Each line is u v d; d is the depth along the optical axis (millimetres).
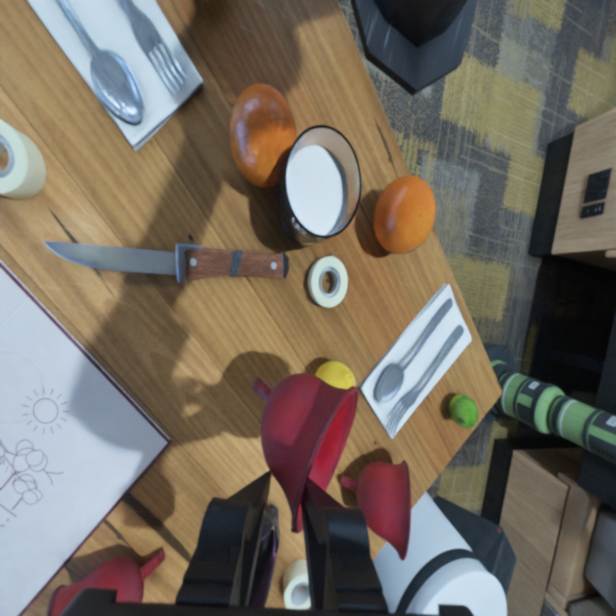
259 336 298
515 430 1515
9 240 228
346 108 291
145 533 293
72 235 239
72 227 239
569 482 1113
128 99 233
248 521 100
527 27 1184
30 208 229
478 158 1205
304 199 228
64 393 252
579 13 1252
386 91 1047
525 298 1400
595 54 1311
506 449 1402
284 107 211
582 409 959
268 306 297
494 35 1144
